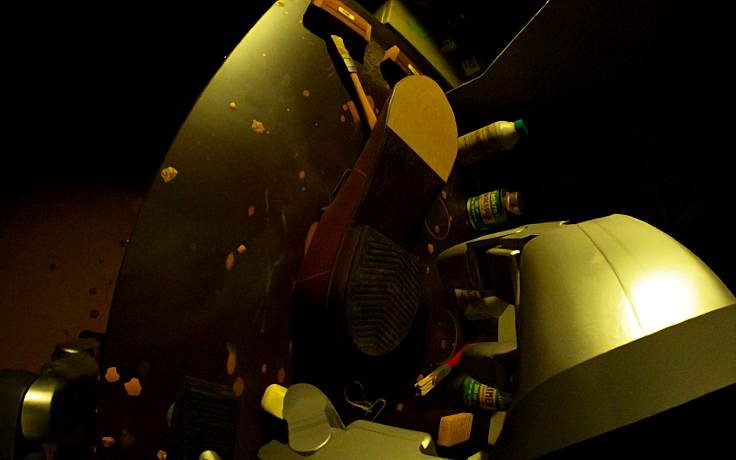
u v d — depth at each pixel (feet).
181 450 0.314
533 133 2.008
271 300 0.752
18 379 0.434
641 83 1.256
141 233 0.525
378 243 0.638
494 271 0.330
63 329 1.640
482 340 1.483
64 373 0.675
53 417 0.481
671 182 1.099
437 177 0.860
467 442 1.293
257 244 0.756
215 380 0.580
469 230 1.682
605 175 1.480
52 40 1.544
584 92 1.530
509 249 0.300
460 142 1.711
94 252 2.084
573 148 1.710
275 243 0.798
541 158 1.899
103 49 2.145
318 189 0.948
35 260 1.520
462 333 1.416
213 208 0.678
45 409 0.461
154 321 0.509
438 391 1.188
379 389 0.951
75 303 1.812
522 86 1.657
